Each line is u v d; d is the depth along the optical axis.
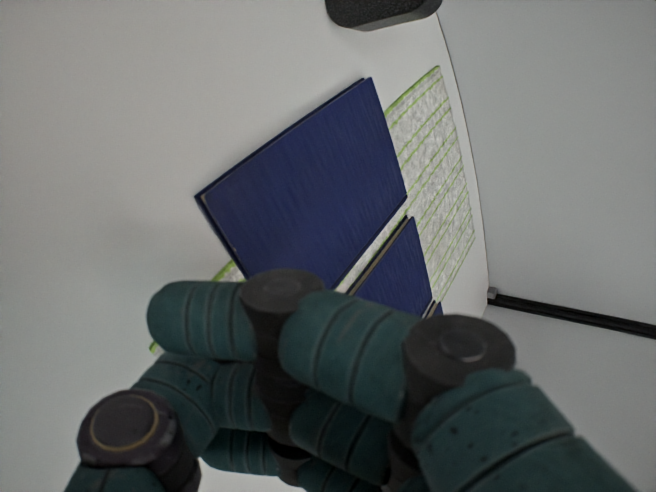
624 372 0.473
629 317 0.515
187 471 0.097
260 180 0.224
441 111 0.429
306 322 0.094
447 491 0.053
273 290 0.105
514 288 0.672
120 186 0.172
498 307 0.708
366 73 0.312
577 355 0.539
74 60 0.138
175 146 0.193
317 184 0.263
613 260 0.474
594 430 0.433
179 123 0.192
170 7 0.169
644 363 0.470
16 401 0.137
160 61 0.174
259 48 0.223
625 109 0.336
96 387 0.169
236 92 0.217
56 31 0.130
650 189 0.372
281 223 0.243
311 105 0.267
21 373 0.138
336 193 0.281
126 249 0.179
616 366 0.486
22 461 0.142
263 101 0.234
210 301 0.104
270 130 0.242
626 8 0.285
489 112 0.470
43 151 0.136
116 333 0.178
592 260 0.505
